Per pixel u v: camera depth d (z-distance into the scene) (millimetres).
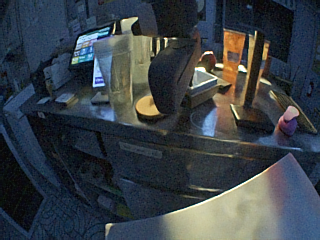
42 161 867
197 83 358
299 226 93
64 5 710
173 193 386
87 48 490
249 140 226
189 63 245
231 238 120
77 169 730
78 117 322
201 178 315
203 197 367
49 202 981
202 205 156
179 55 191
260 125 236
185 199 386
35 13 765
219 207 151
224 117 284
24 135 714
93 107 349
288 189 140
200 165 292
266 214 127
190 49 212
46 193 1047
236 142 231
